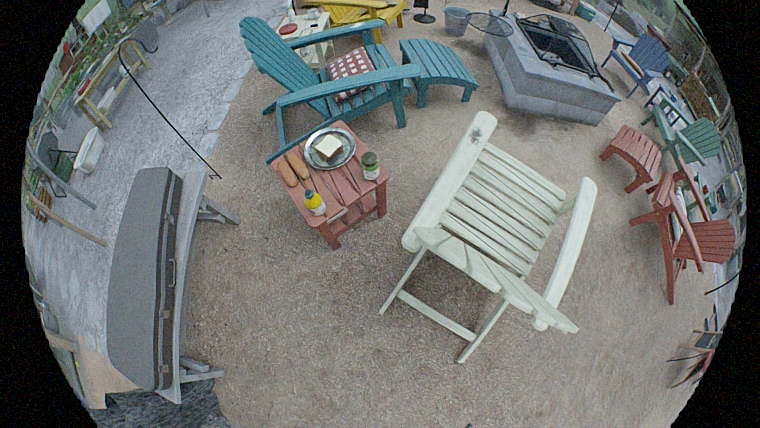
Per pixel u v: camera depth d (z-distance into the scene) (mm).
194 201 1081
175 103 2046
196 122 1896
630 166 1673
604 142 1767
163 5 2808
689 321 1009
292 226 1504
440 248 588
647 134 1859
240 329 1254
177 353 807
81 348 944
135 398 529
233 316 1283
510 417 1023
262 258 1426
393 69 1280
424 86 1648
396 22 2399
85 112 1602
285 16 2597
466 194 1250
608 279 1308
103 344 1049
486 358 1188
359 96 1513
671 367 876
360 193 1071
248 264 1410
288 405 1086
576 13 3029
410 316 1299
